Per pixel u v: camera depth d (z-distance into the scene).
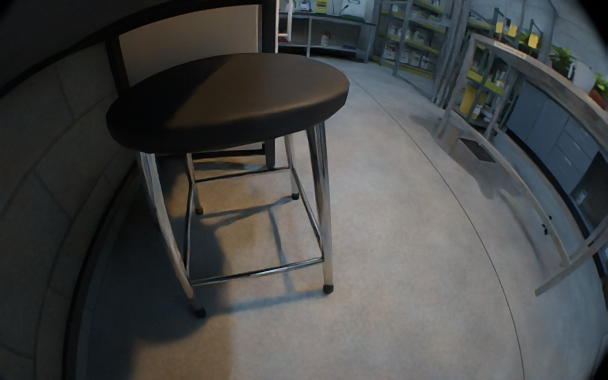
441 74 1.533
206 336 0.406
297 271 0.545
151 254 0.537
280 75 0.202
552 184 1.071
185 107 0.138
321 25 2.745
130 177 0.505
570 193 0.784
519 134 1.468
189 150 0.141
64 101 0.275
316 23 2.716
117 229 0.564
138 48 0.452
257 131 0.146
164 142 0.132
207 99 0.149
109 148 0.515
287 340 0.419
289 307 0.476
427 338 0.404
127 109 0.148
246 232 0.621
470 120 1.391
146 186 0.201
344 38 2.930
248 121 0.137
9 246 0.123
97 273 0.428
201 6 0.356
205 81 0.191
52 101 0.231
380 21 2.626
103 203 0.495
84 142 0.390
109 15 0.136
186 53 0.516
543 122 1.048
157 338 0.376
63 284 0.278
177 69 0.255
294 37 2.904
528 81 1.097
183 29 0.451
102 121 0.459
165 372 0.320
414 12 2.189
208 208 0.675
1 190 0.109
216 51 0.533
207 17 0.439
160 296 0.455
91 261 0.318
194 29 0.460
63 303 0.258
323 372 0.366
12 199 0.144
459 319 0.425
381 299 0.492
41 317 0.166
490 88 1.147
